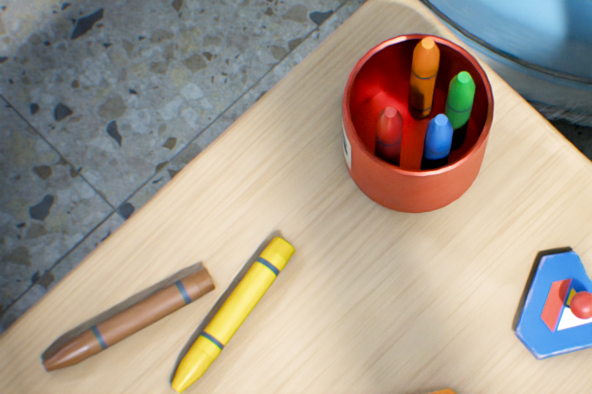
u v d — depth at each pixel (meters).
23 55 1.465
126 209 1.435
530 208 0.928
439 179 0.868
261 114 0.935
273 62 1.474
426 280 0.915
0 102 1.454
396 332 0.907
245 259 0.914
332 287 0.912
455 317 0.911
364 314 0.909
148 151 1.449
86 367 0.895
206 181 0.924
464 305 0.913
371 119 0.933
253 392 0.896
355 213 0.923
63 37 1.471
